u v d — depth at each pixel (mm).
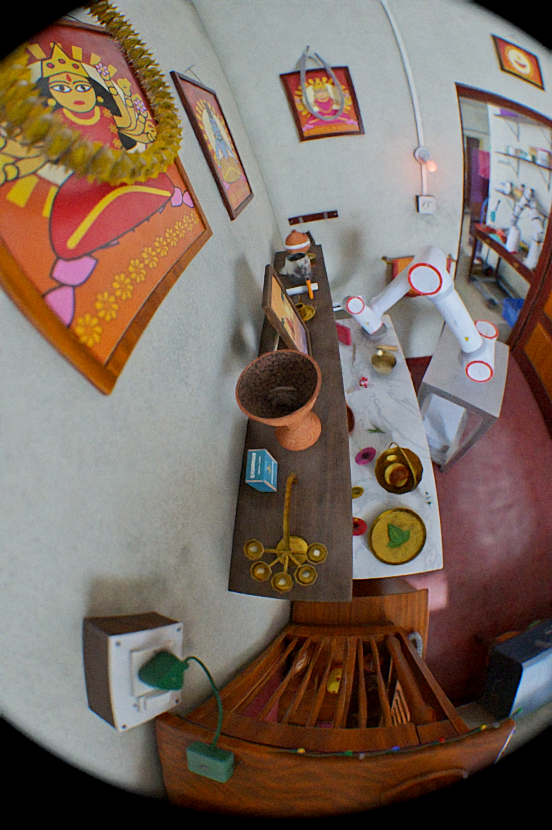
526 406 1380
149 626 129
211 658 212
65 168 83
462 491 1262
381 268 1274
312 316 635
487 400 808
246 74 440
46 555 93
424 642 398
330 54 328
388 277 1316
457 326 688
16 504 85
